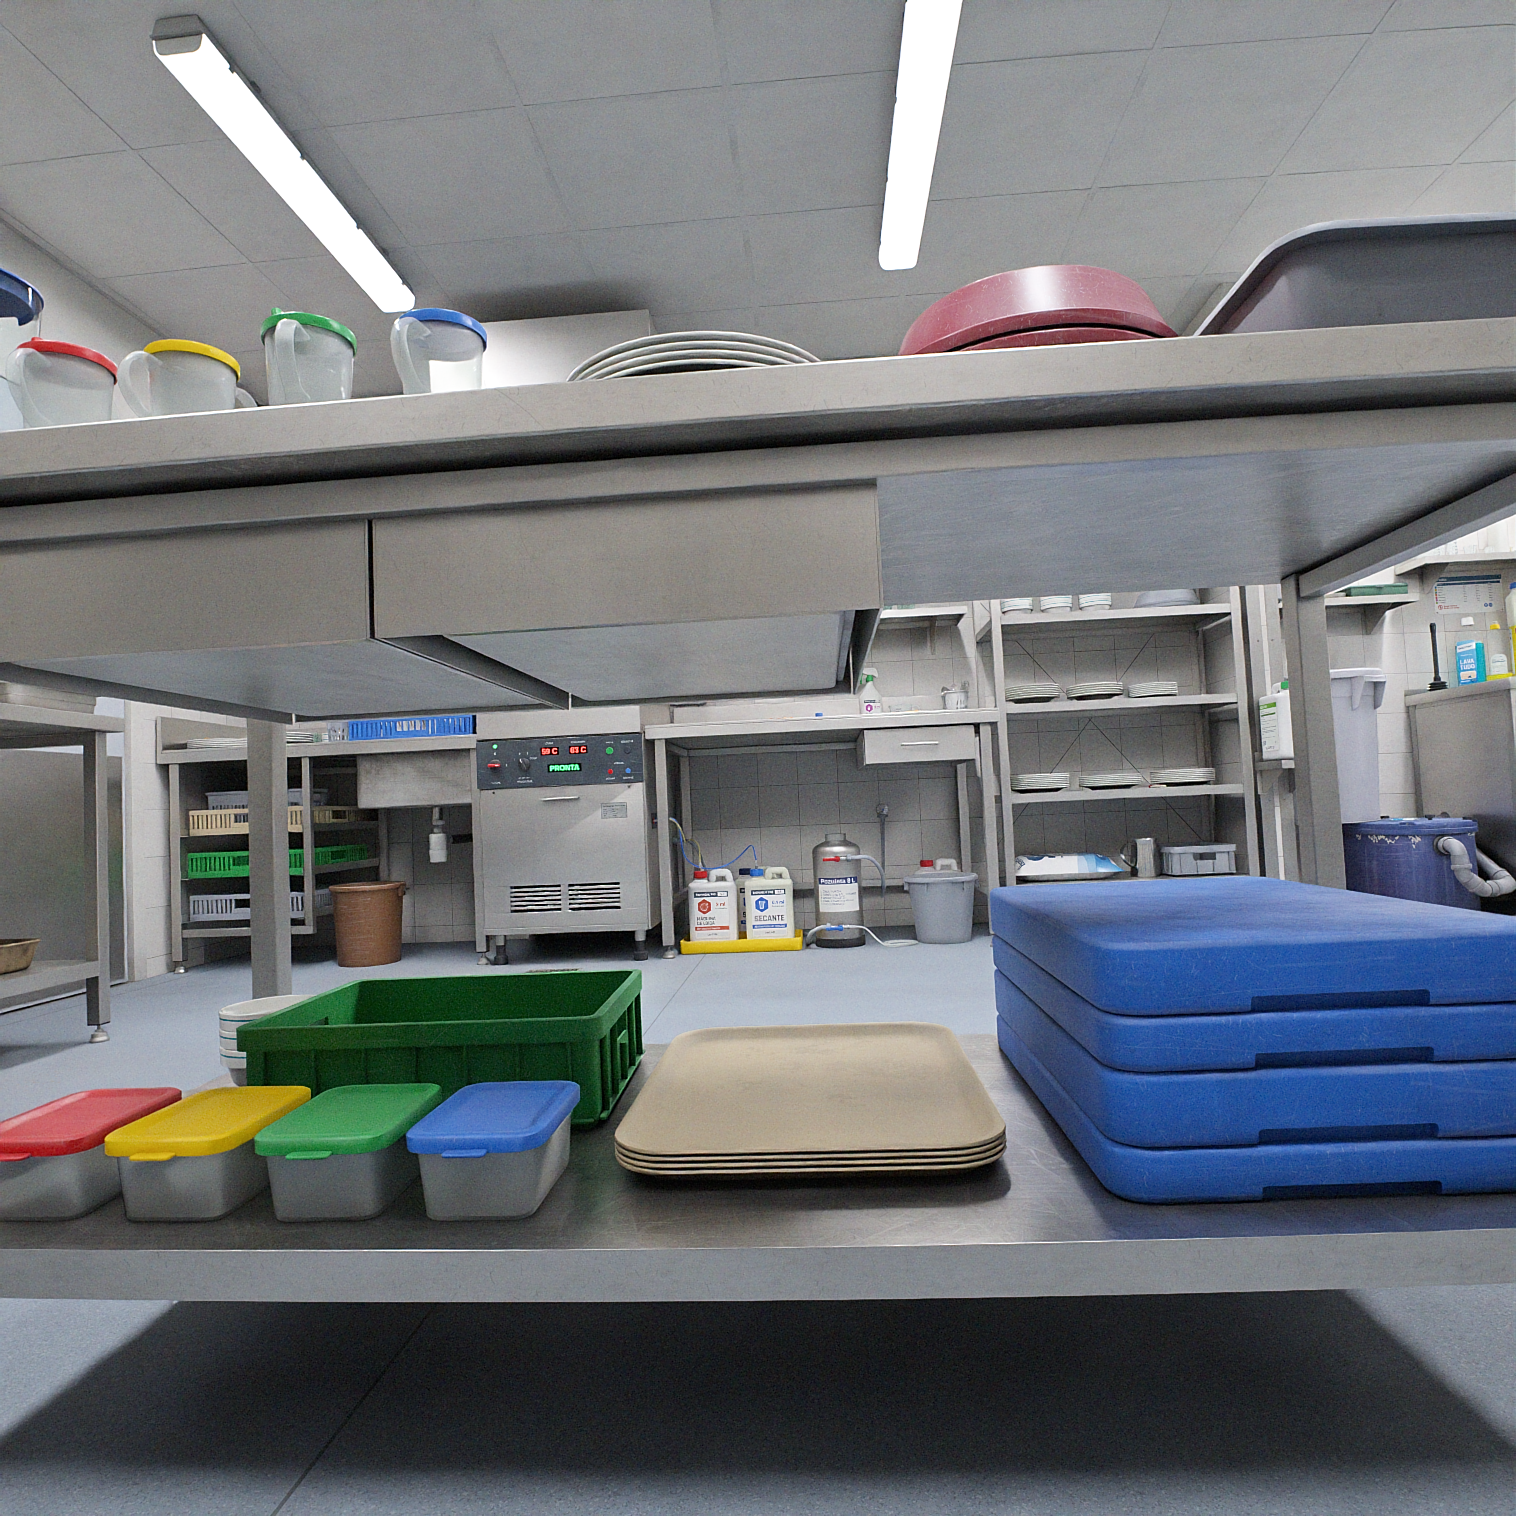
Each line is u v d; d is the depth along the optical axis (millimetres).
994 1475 748
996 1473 750
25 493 766
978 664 4184
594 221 3209
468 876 4307
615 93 2631
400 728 3865
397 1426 842
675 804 4221
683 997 2773
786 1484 750
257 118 2534
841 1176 815
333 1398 887
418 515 768
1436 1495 696
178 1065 2200
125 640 780
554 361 3543
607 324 3535
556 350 3544
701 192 3083
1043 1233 702
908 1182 810
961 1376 883
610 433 707
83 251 3210
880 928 4098
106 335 3492
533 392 704
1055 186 3125
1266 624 3687
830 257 3489
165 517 767
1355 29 2491
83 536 777
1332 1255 674
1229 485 891
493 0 2302
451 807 4327
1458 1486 703
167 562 781
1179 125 2849
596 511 758
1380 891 3570
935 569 1172
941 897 3546
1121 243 3469
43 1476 785
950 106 2738
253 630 773
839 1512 717
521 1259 714
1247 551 1146
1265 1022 737
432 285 3547
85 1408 880
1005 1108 991
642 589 752
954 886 3546
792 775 4227
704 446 741
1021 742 4165
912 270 3599
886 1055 1139
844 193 3120
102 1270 736
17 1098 1962
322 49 2421
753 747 4168
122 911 3450
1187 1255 681
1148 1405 825
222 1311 1057
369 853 4344
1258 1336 920
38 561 789
